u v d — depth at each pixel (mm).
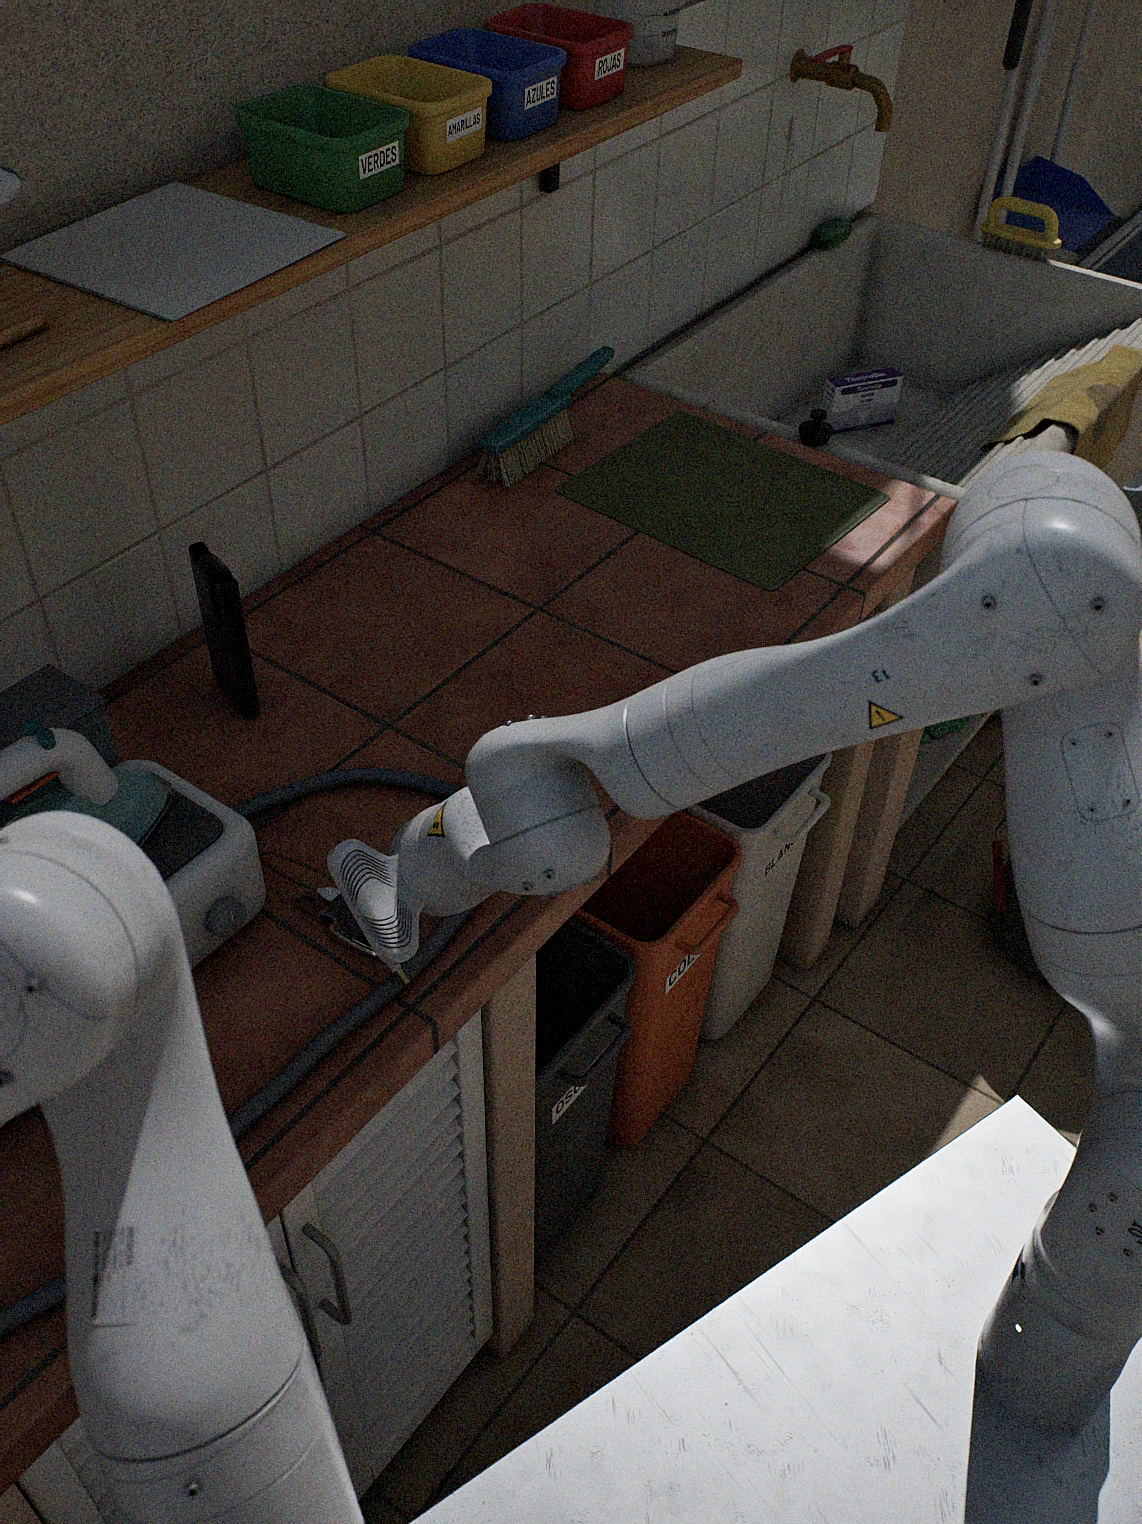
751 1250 1911
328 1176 1179
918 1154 2024
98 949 475
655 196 1870
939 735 2507
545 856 783
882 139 2364
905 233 2382
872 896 2331
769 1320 1072
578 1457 996
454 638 1487
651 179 1844
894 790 2128
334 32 1315
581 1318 1838
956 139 2646
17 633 1305
